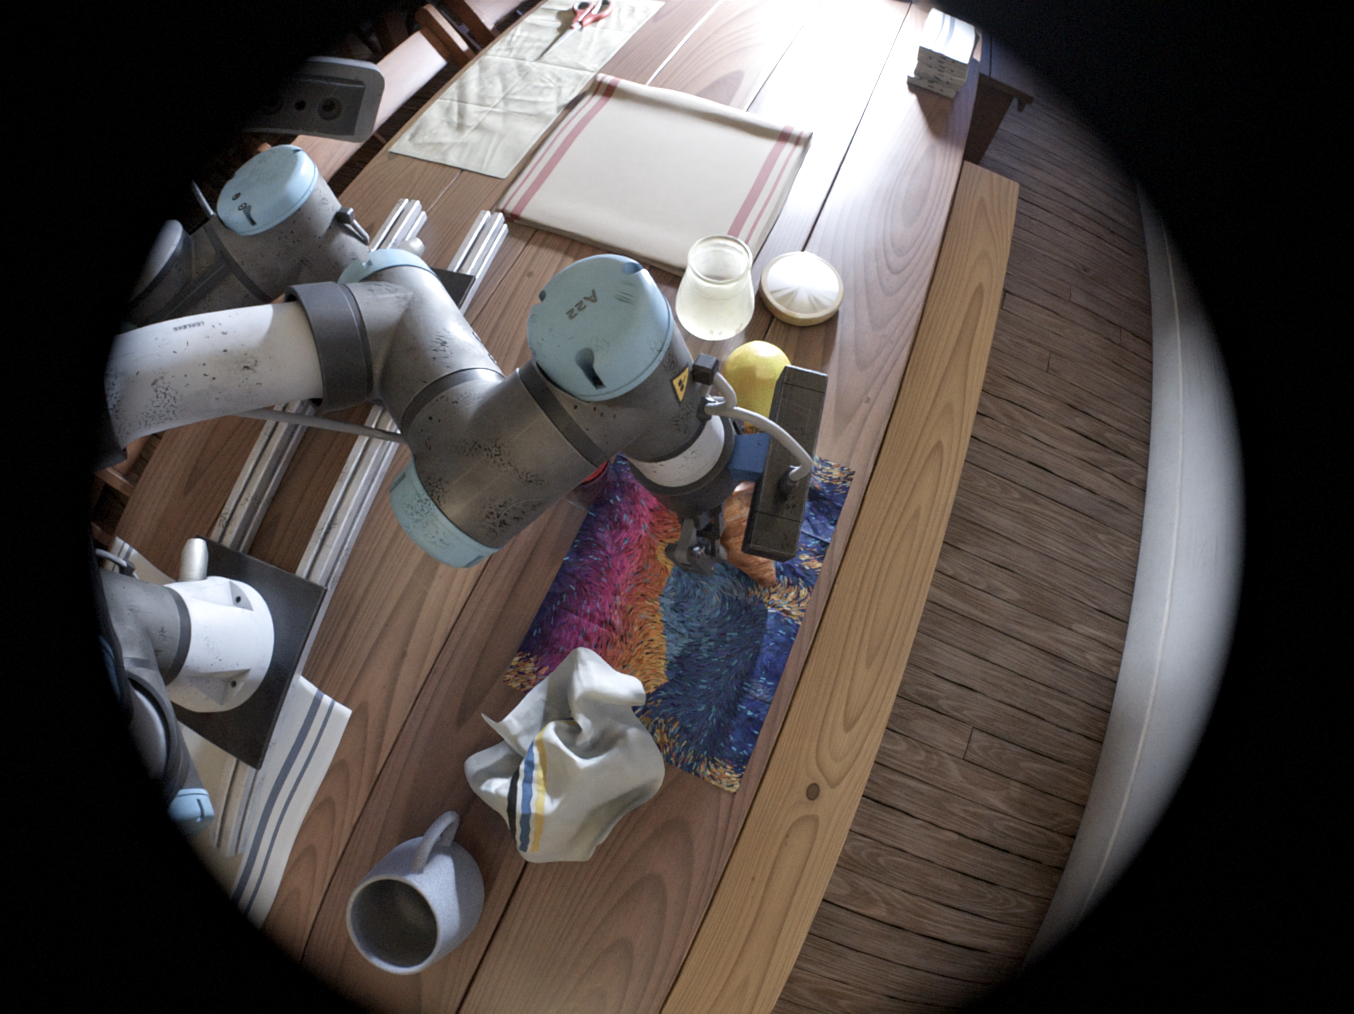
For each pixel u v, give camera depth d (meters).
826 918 1.034
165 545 0.506
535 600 0.488
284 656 0.436
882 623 0.781
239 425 0.547
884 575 0.802
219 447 0.539
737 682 0.464
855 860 1.069
